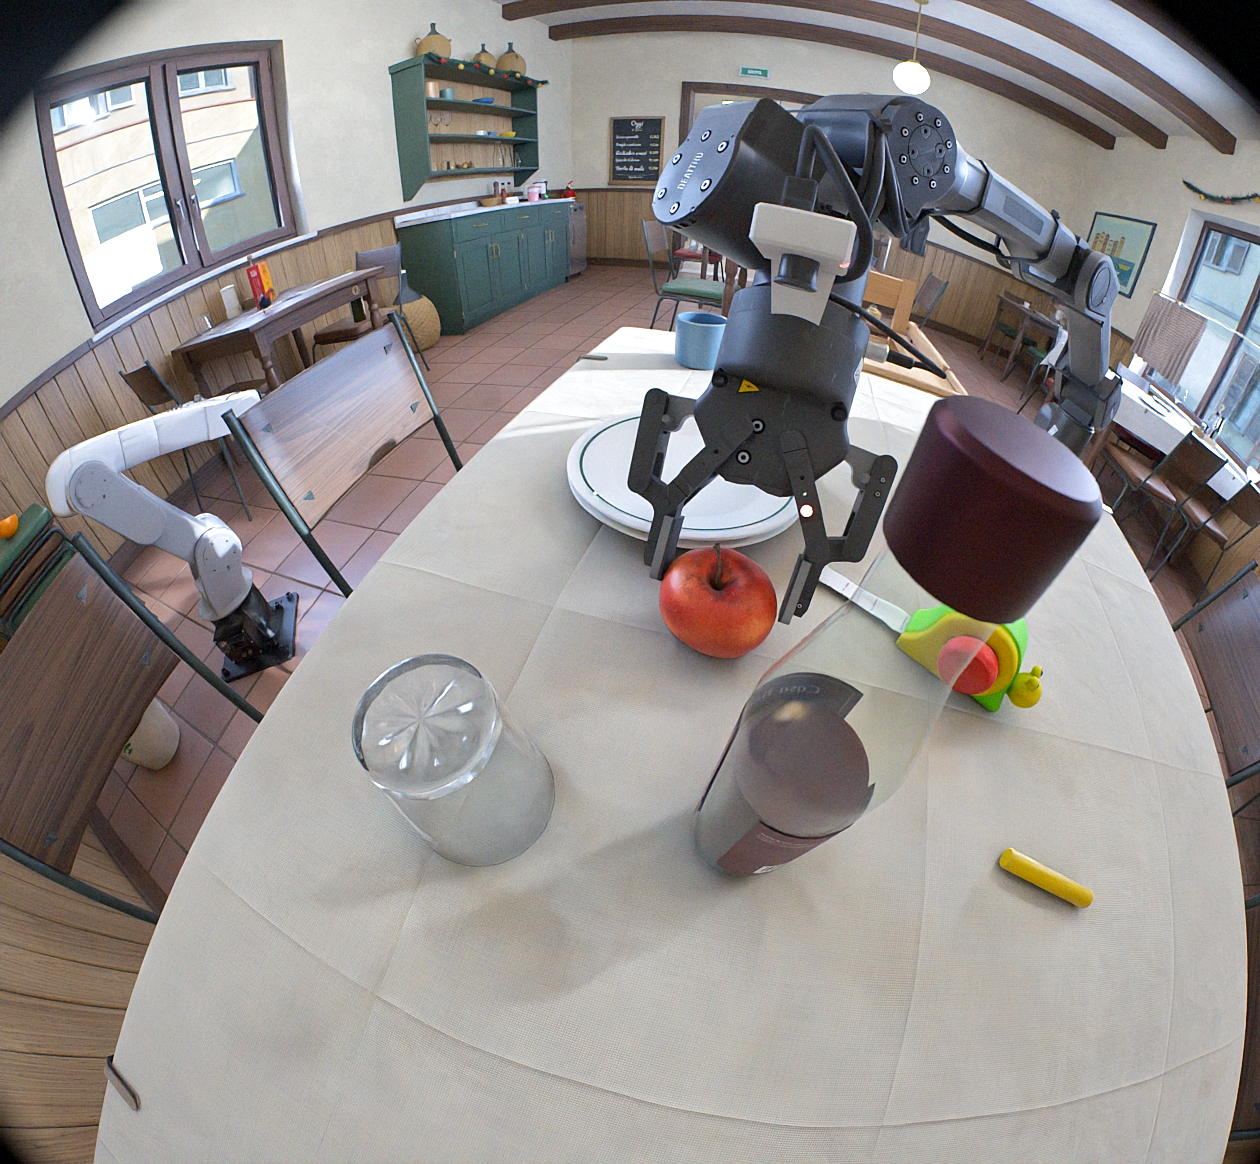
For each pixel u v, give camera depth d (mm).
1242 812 765
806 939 185
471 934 182
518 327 2886
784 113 107
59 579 242
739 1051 152
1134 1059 99
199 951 147
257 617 1074
